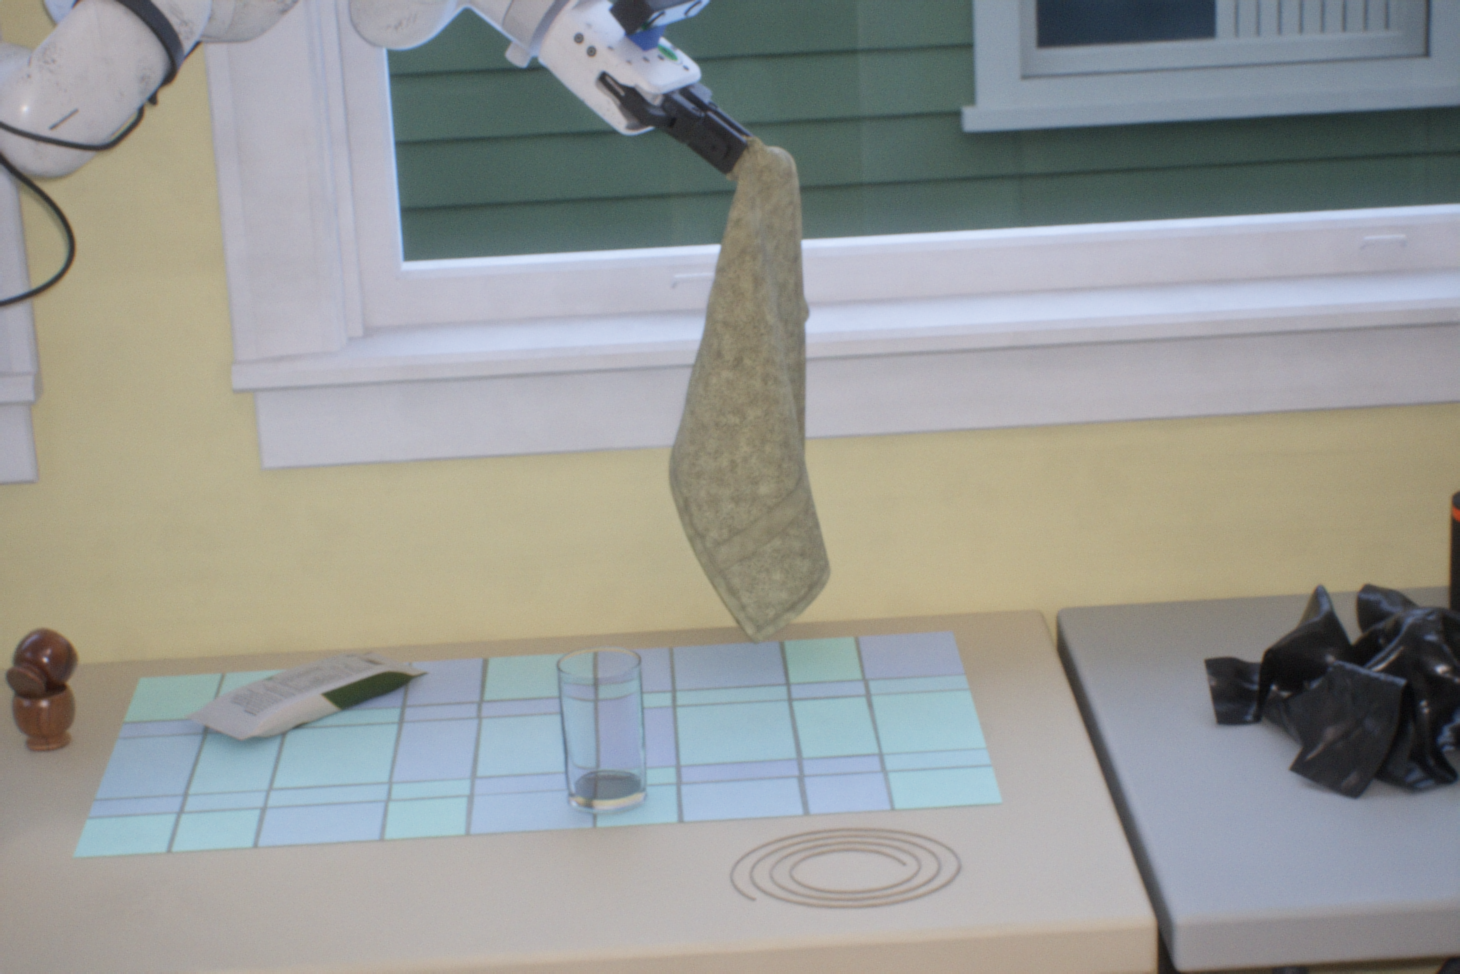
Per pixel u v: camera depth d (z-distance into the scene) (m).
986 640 2.688
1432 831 2.290
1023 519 2.740
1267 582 2.766
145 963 2.186
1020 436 2.718
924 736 2.495
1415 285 2.696
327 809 2.415
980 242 2.731
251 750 2.532
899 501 2.731
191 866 2.333
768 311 2.516
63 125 2.236
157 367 2.672
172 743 2.554
